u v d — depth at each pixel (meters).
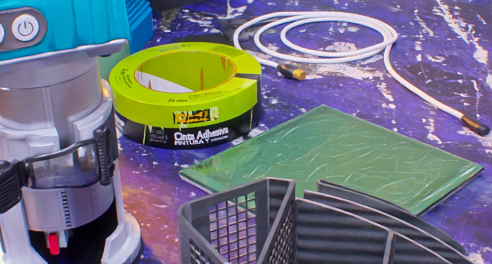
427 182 0.514
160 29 0.812
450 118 0.617
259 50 0.753
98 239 0.467
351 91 0.665
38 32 0.349
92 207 0.422
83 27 0.358
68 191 0.408
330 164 0.538
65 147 0.397
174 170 0.550
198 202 0.342
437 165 0.534
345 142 0.566
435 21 0.824
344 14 0.835
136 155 0.571
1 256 0.436
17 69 0.371
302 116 0.605
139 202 0.513
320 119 0.600
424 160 0.541
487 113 0.624
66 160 0.388
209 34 0.795
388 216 0.377
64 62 0.378
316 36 0.785
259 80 0.599
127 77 0.601
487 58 0.730
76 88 0.389
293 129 0.586
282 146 0.562
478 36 0.783
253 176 0.525
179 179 0.539
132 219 0.475
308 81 0.685
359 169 0.531
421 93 0.650
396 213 0.386
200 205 0.343
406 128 0.602
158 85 0.647
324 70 0.707
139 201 0.514
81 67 0.388
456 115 0.610
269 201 0.363
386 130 0.582
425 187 0.509
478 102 0.643
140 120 0.574
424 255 0.356
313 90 0.668
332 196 0.380
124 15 0.364
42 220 0.412
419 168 0.531
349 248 0.364
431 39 0.776
